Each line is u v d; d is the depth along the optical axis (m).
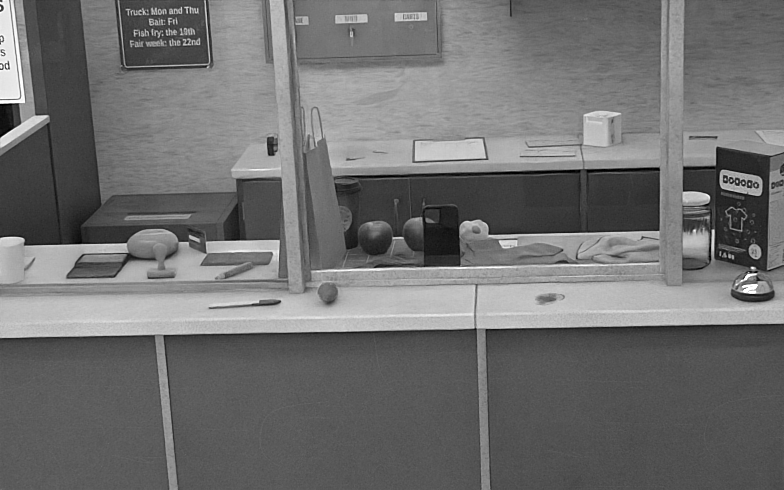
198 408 3.108
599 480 3.091
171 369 3.087
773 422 3.028
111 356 3.088
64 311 3.070
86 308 3.083
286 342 3.052
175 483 3.158
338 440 3.106
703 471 3.069
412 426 3.086
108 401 3.117
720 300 2.953
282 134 3.022
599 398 3.040
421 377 3.054
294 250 3.090
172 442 3.131
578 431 3.063
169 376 3.092
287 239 3.084
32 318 3.035
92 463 3.161
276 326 2.980
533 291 3.060
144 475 3.160
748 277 2.943
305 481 3.138
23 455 3.167
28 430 3.149
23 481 3.184
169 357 3.080
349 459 3.117
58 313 3.059
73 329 3.012
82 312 3.058
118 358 3.088
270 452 3.125
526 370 3.033
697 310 2.910
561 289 3.065
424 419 3.079
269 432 3.112
